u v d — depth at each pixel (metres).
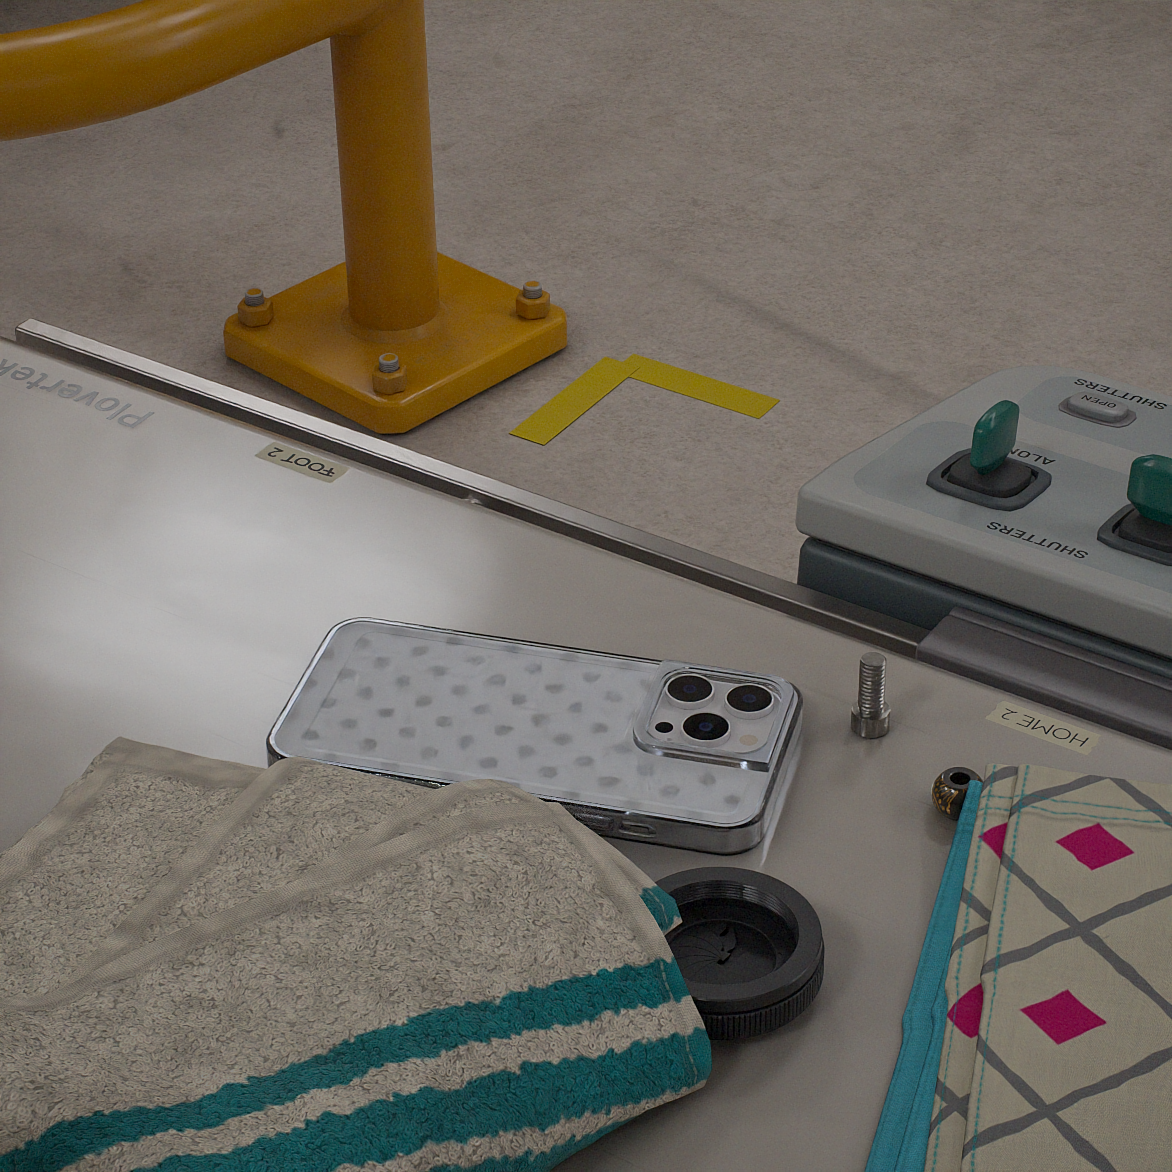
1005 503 0.987
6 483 1.024
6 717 0.916
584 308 2.730
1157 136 2.994
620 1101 0.754
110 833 0.820
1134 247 2.807
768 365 2.642
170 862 0.804
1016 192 2.901
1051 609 0.956
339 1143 0.700
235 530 0.998
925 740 0.900
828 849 0.859
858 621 0.985
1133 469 0.969
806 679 0.926
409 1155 0.707
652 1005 0.772
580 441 2.544
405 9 2.463
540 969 0.762
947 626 0.968
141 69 2.291
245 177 2.953
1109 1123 0.750
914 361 2.644
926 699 0.916
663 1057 0.766
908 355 2.652
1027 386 1.073
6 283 2.786
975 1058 0.770
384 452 1.074
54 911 0.790
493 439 2.549
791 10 3.256
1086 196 2.892
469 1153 0.718
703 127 3.027
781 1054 0.791
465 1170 0.717
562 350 2.669
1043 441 1.034
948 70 3.126
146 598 0.967
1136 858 0.833
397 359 2.539
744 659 0.935
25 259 2.823
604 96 3.089
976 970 0.800
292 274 2.791
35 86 2.258
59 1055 0.718
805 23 3.228
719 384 2.616
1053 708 0.917
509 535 0.993
